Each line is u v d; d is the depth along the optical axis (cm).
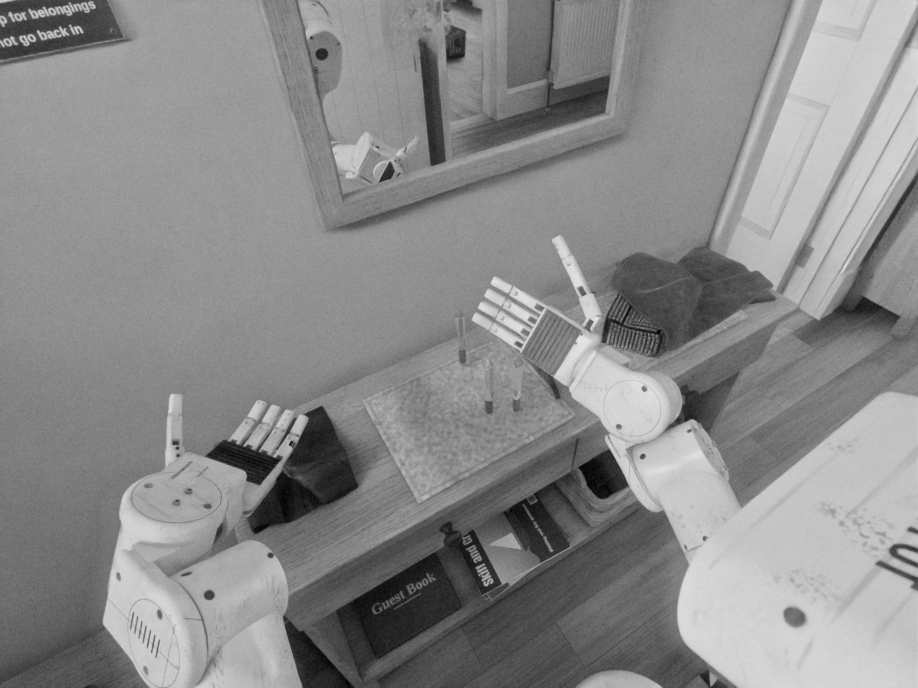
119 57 50.3
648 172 102.3
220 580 39.4
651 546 148.5
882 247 192.6
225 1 51.9
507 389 88.2
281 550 70.4
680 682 124.4
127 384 72.0
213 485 46.7
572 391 62.5
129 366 70.5
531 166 85.8
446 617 121.6
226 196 63.5
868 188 176.1
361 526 72.3
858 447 15.6
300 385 89.0
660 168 103.5
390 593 124.0
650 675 125.8
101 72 50.2
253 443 63.4
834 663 10.9
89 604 95.0
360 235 76.9
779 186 199.6
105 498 82.1
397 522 72.4
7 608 85.4
